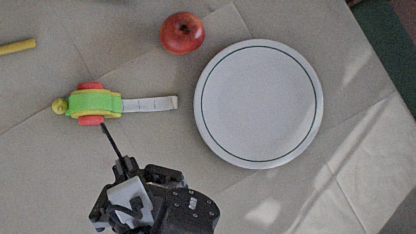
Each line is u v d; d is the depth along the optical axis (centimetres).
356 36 101.9
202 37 97.4
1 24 101.8
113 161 101.1
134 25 101.8
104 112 95.8
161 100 101.0
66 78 101.5
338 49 101.8
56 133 101.2
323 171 101.2
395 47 131.3
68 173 101.0
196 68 101.7
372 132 101.4
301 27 101.9
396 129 101.4
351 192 101.1
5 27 101.8
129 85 101.5
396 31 131.4
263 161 98.7
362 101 101.6
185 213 61.7
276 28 101.9
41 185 100.9
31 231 100.7
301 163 101.2
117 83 101.5
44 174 101.0
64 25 101.8
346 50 101.8
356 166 101.2
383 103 101.6
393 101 101.6
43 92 101.4
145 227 68.0
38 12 101.8
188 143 101.2
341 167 101.2
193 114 101.4
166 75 101.6
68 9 101.9
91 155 101.1
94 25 101.8
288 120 99.9
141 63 101.6
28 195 100.9
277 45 99.2
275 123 99.9
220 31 101.9
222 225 100.8
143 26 101.8
